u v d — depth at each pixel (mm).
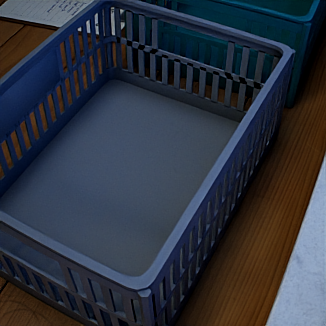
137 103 809
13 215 624
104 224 638
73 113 767
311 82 908
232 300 590
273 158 765
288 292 387
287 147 785
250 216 684
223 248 642
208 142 766
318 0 784
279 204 705
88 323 525
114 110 791
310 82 907
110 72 831
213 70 755
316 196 461
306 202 712
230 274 616
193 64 762
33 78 633
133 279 412
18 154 707
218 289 599
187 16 706
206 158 743
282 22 743
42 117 767
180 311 562
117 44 793
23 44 896
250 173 699
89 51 749
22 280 527
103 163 711
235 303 588
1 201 637
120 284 408
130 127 769
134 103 808
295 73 797
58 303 522
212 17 1014
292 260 409
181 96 814
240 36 691
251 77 889
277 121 765
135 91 829
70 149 721
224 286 603
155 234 639
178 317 565
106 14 752
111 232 631
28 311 536
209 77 855
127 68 877
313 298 385
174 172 717
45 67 651
